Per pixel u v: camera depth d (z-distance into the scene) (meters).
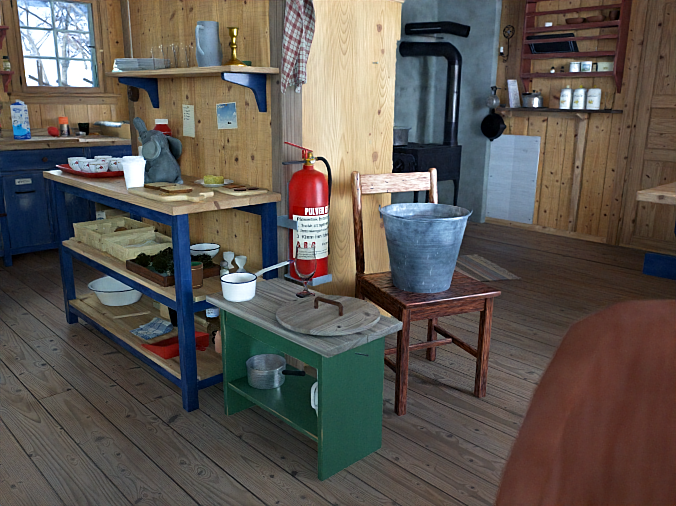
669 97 4.366
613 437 0.653
